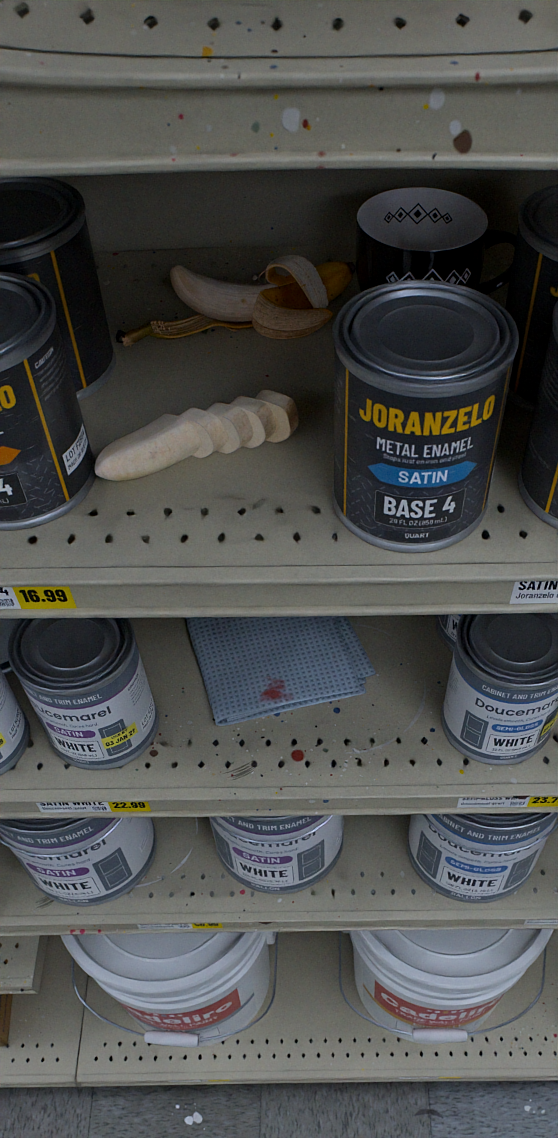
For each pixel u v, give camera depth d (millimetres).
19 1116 1597
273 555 593
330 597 604
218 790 834
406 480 543
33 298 531
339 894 1111
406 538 583
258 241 789
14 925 1094
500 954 1239
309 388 674
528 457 596
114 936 1252
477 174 738
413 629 925
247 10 358
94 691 747
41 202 591
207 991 1263
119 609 610
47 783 837
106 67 337
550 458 569
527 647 761
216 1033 1478
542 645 762
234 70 337
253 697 869
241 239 787
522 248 581
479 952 1238
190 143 360
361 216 665
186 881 1120
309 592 600
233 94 345
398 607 611
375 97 347
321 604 610
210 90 344
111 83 338
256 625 913
